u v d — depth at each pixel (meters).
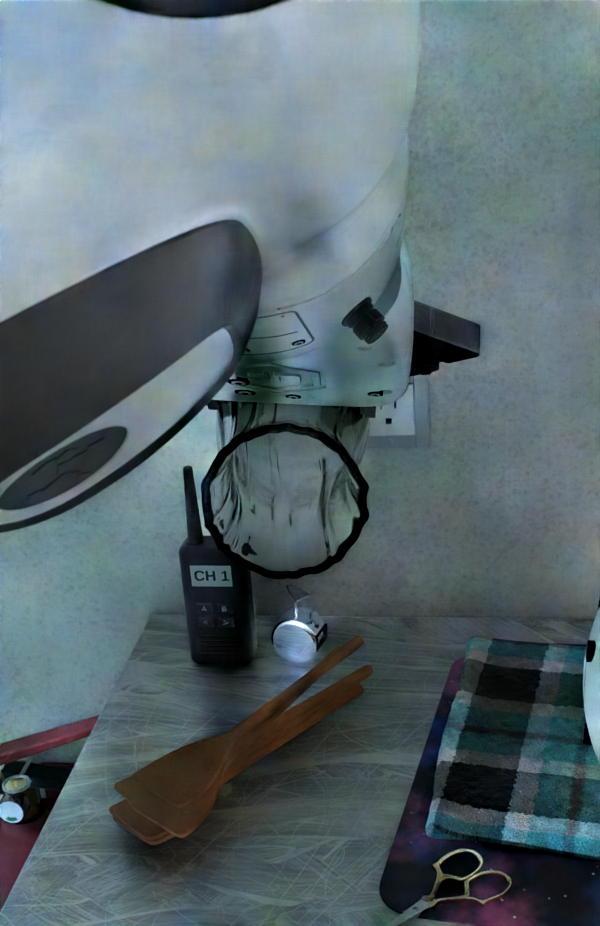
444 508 1.120
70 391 0.246
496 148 0.993
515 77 0.970
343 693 1.024
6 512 0.276
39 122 0.221
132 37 0.210
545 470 1.093
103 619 1.216
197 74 0.215
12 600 1.222
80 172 0.227
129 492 1.158
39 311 0.239
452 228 1.022
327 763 0.962
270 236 0.279
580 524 1.108
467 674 1.037
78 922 0.818
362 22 0.229
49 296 0.239
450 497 1.115
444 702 1.025
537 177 0.997
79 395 0.247
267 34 0.213
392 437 1.095
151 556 1.181
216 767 0.897
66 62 0.215
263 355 0.373
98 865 0.869
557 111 0.975
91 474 0.289
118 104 0.219
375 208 0.320
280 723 0.972
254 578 1.175
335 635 1.141
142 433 0.285
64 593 1.211
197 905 0.826
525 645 1.085
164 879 0.852
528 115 0.979
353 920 0.804
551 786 0.902
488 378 1.068
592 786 0.898
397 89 0.263
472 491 1.110
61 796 0.945
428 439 1.091
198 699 1.057
